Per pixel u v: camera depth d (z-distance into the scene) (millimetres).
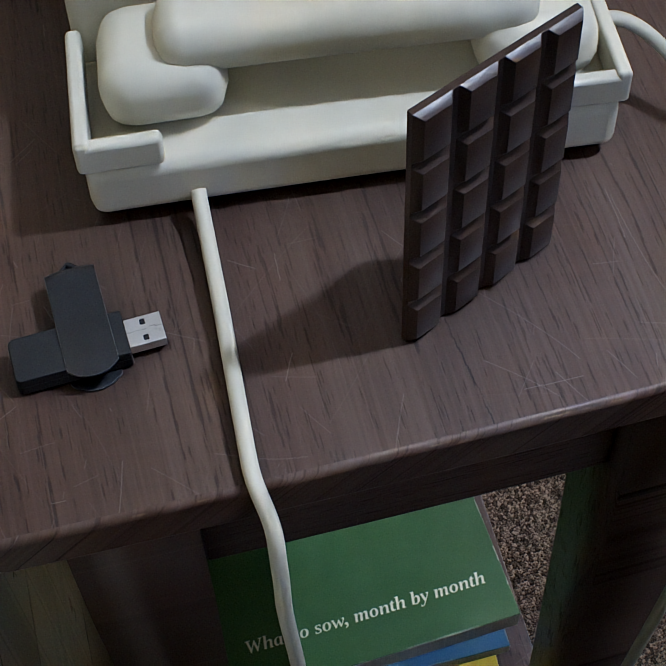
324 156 554
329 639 1020
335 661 1011
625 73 543
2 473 510
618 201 568
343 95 559
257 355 534
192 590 616
